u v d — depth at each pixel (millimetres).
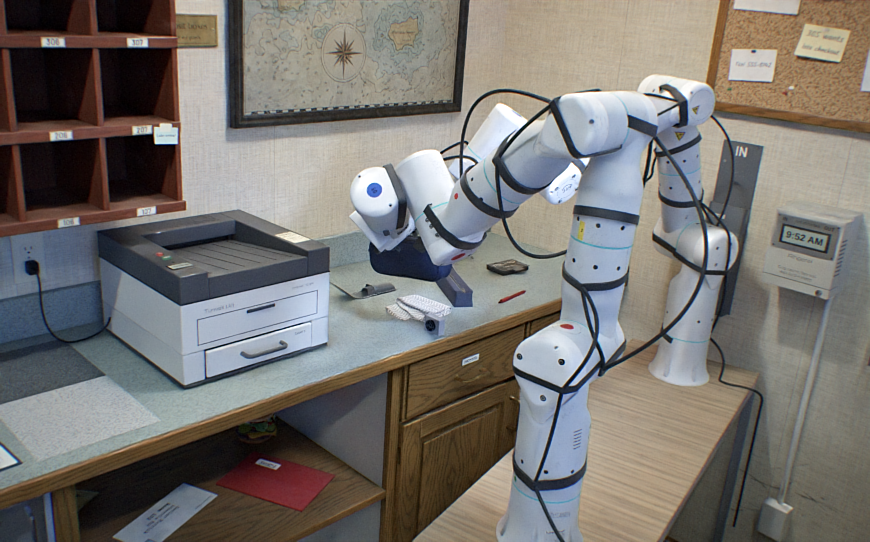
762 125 2146
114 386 1649
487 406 2221
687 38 2251
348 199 2430
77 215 1599
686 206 2037
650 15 2317
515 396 2305
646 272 2486
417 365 1964
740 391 2118
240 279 1670
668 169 2010
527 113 2701
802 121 2051
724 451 2409
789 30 2039
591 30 2465
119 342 1852
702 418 1965
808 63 2021
